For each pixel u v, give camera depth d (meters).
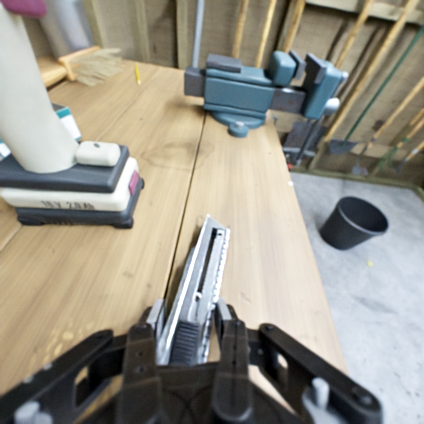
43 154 0.150
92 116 0.342
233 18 1.112
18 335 0.137
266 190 0.275
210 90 0.357
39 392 0.066
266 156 0.333
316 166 1.855
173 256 0.197
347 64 1.246
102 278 0.169
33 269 0.166
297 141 1.502
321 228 1.407
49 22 0.425
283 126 1.576
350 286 1.159
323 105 0.360
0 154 0.215
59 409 0.072
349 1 0.994
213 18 1.116
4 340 0.134
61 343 0.137
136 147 0.300
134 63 0.564
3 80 0.114
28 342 0.135
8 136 0.137
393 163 1.787
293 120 1.535
